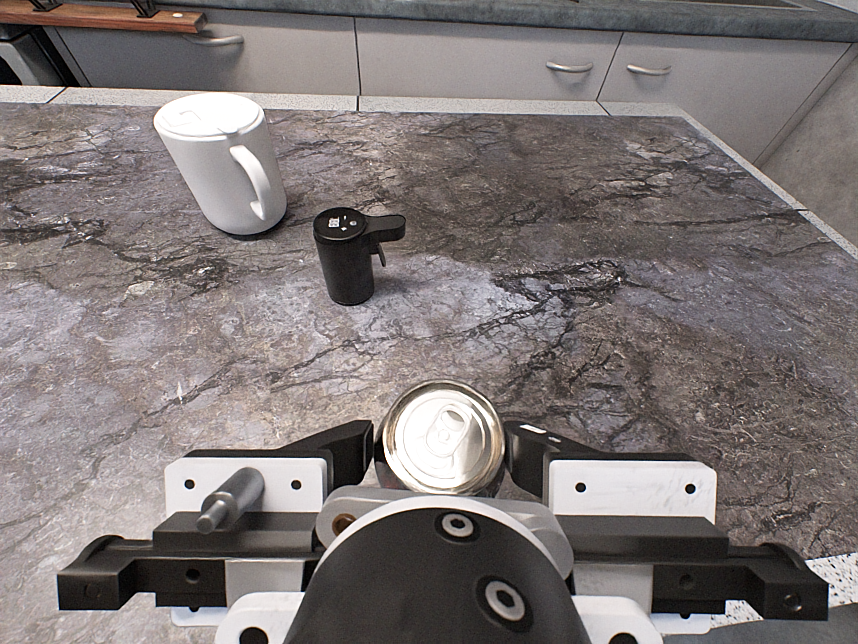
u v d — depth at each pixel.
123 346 0.282
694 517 0.094
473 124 0.567
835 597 0.214
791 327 0.344
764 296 0.368
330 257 0.276
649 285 0.367
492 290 0.347
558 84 0.808
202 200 0.327
